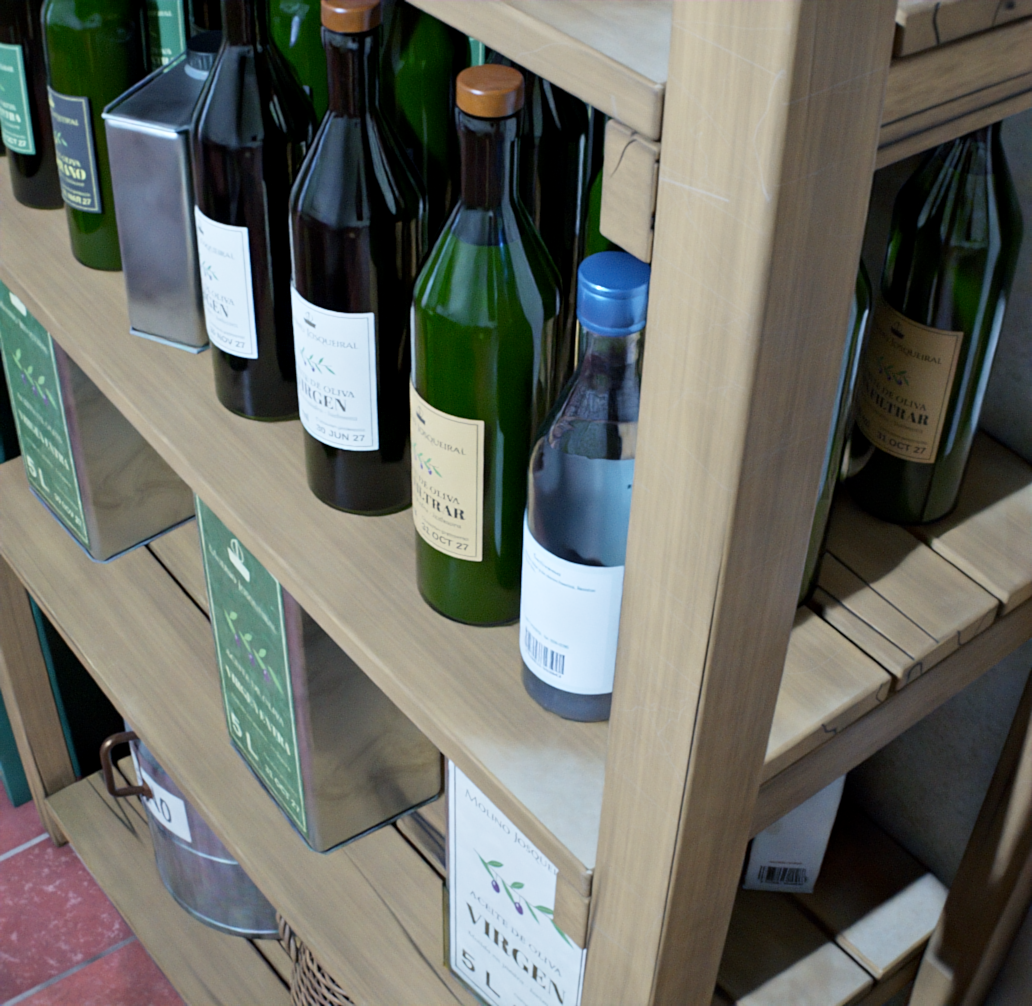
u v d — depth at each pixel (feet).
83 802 6.236
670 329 1.778
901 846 4.159
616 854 2.390
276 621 3.625
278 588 3.526
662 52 1.695
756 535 1.894
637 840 2.318
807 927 3.966
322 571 2.996
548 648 2.633
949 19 1.874
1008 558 3.054
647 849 2.305
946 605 2.957
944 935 3.876
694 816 2.212
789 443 1.829
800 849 3.919
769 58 1.479
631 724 2.197
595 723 2.735
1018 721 3.365
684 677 2.041
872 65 1.545
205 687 4.536
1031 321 3.127
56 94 3.431
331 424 2.962
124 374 3.432
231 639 3.984
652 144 1.681
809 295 1.693
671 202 1.687
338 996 4.864
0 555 5.457
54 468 4.828
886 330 2.883
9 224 3.889
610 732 2.255
